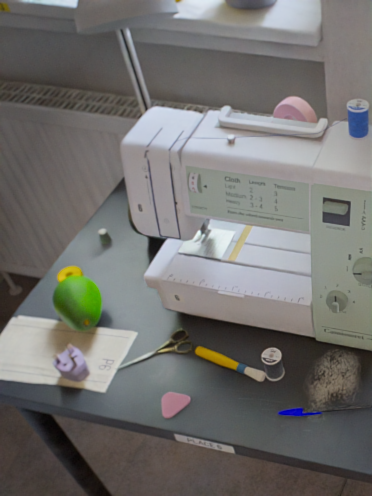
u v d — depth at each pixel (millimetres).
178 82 1350
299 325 895
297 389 867
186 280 888
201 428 826
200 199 792
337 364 896
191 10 1068
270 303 872
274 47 1082
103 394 862
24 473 1575
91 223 1102
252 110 1360
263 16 1051
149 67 1339
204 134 789
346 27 1026
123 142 778
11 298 1974
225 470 1579
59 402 854
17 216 1638
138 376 883
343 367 891
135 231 1036
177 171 777
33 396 861
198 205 798
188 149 768
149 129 791
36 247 1721
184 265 908
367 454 800
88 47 1337
